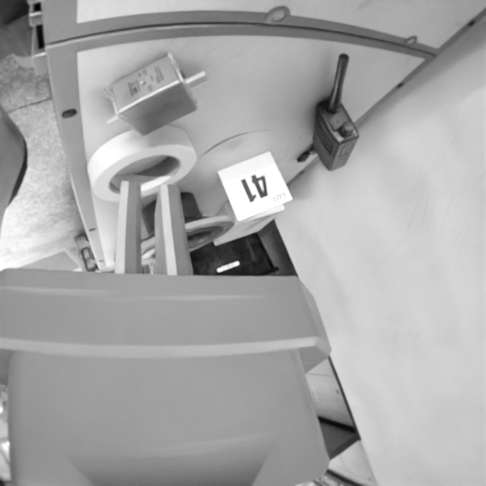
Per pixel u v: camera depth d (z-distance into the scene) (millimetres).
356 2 196
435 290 486
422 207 470
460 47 309
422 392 553
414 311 539
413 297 535
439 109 383
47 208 1687
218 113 308
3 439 4560
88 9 130
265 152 463
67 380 64
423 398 552
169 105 215
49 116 1005
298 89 316
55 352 67
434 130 404
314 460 68
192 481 56
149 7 149
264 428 71
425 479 565
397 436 646
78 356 69
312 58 265
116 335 74
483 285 396
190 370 77
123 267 101
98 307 77
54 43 141
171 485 54
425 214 469
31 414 55
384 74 335
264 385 80
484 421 408
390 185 517
